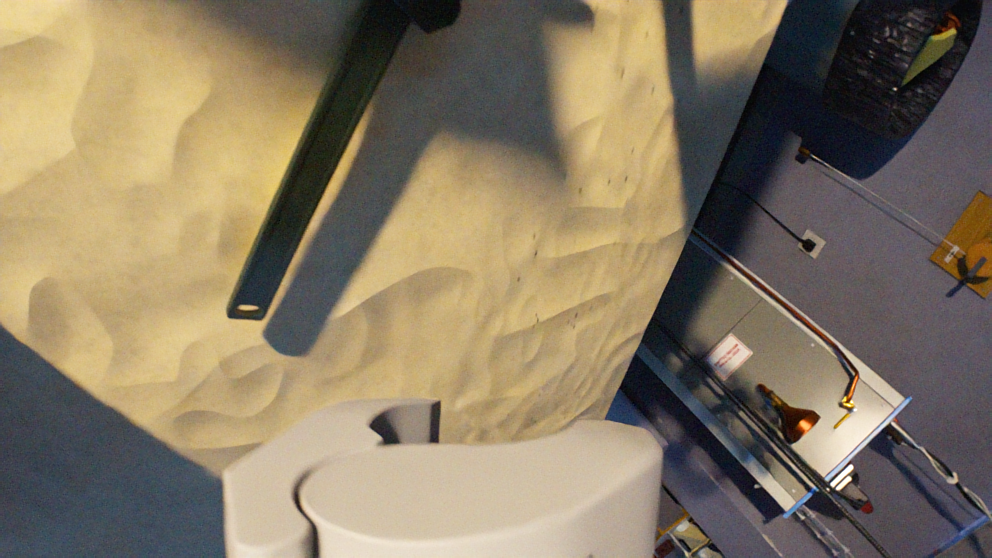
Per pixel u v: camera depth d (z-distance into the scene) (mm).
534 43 215
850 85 1188
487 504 88
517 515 84
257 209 194
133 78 143
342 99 173
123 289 183
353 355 278
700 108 307
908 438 1368
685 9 248
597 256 349
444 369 335
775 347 1533
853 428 1356
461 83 208
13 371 174
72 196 153
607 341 445
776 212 1956
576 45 227
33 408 188
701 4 252
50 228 154
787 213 1918
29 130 134
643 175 319
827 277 1847
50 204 150
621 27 234
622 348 473
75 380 193
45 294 166
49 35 123
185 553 307
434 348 314
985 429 1477
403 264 255
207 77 155
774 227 1980
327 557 77
